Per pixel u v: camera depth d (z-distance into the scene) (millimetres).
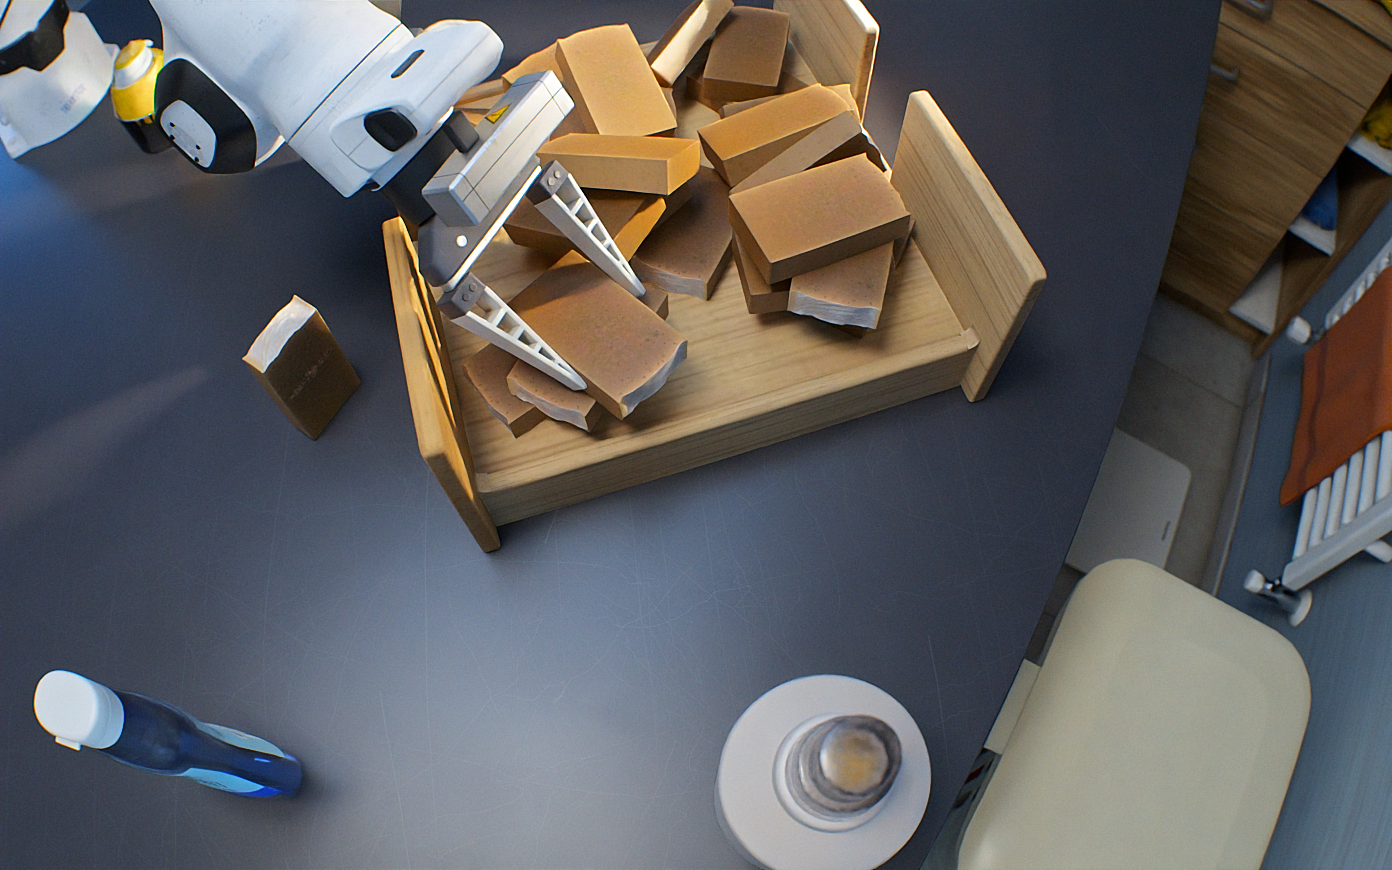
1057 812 748
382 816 496
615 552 580
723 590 568
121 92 690
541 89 423
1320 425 1023
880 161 594
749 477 604
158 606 555
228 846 480
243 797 496
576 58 621
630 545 582
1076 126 766
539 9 841
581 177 565
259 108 414
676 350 520
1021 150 748
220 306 675
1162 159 751
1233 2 1095
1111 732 781
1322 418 1021
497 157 408
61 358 655
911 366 583
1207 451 1570
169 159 761
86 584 560
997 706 529
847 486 600
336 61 391
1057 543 579
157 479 602
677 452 578
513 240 612
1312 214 1365
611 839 494
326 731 521
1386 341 897
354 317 666
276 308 672
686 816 501
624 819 500
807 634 554
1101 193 727
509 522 589
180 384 640
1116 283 681
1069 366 644
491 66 790
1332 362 1061
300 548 579
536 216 590
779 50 674
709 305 612
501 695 535
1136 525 1479
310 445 615
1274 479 1322
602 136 602
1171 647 818
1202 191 1419
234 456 611
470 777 510
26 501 591
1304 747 828
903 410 627
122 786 492
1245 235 1429
